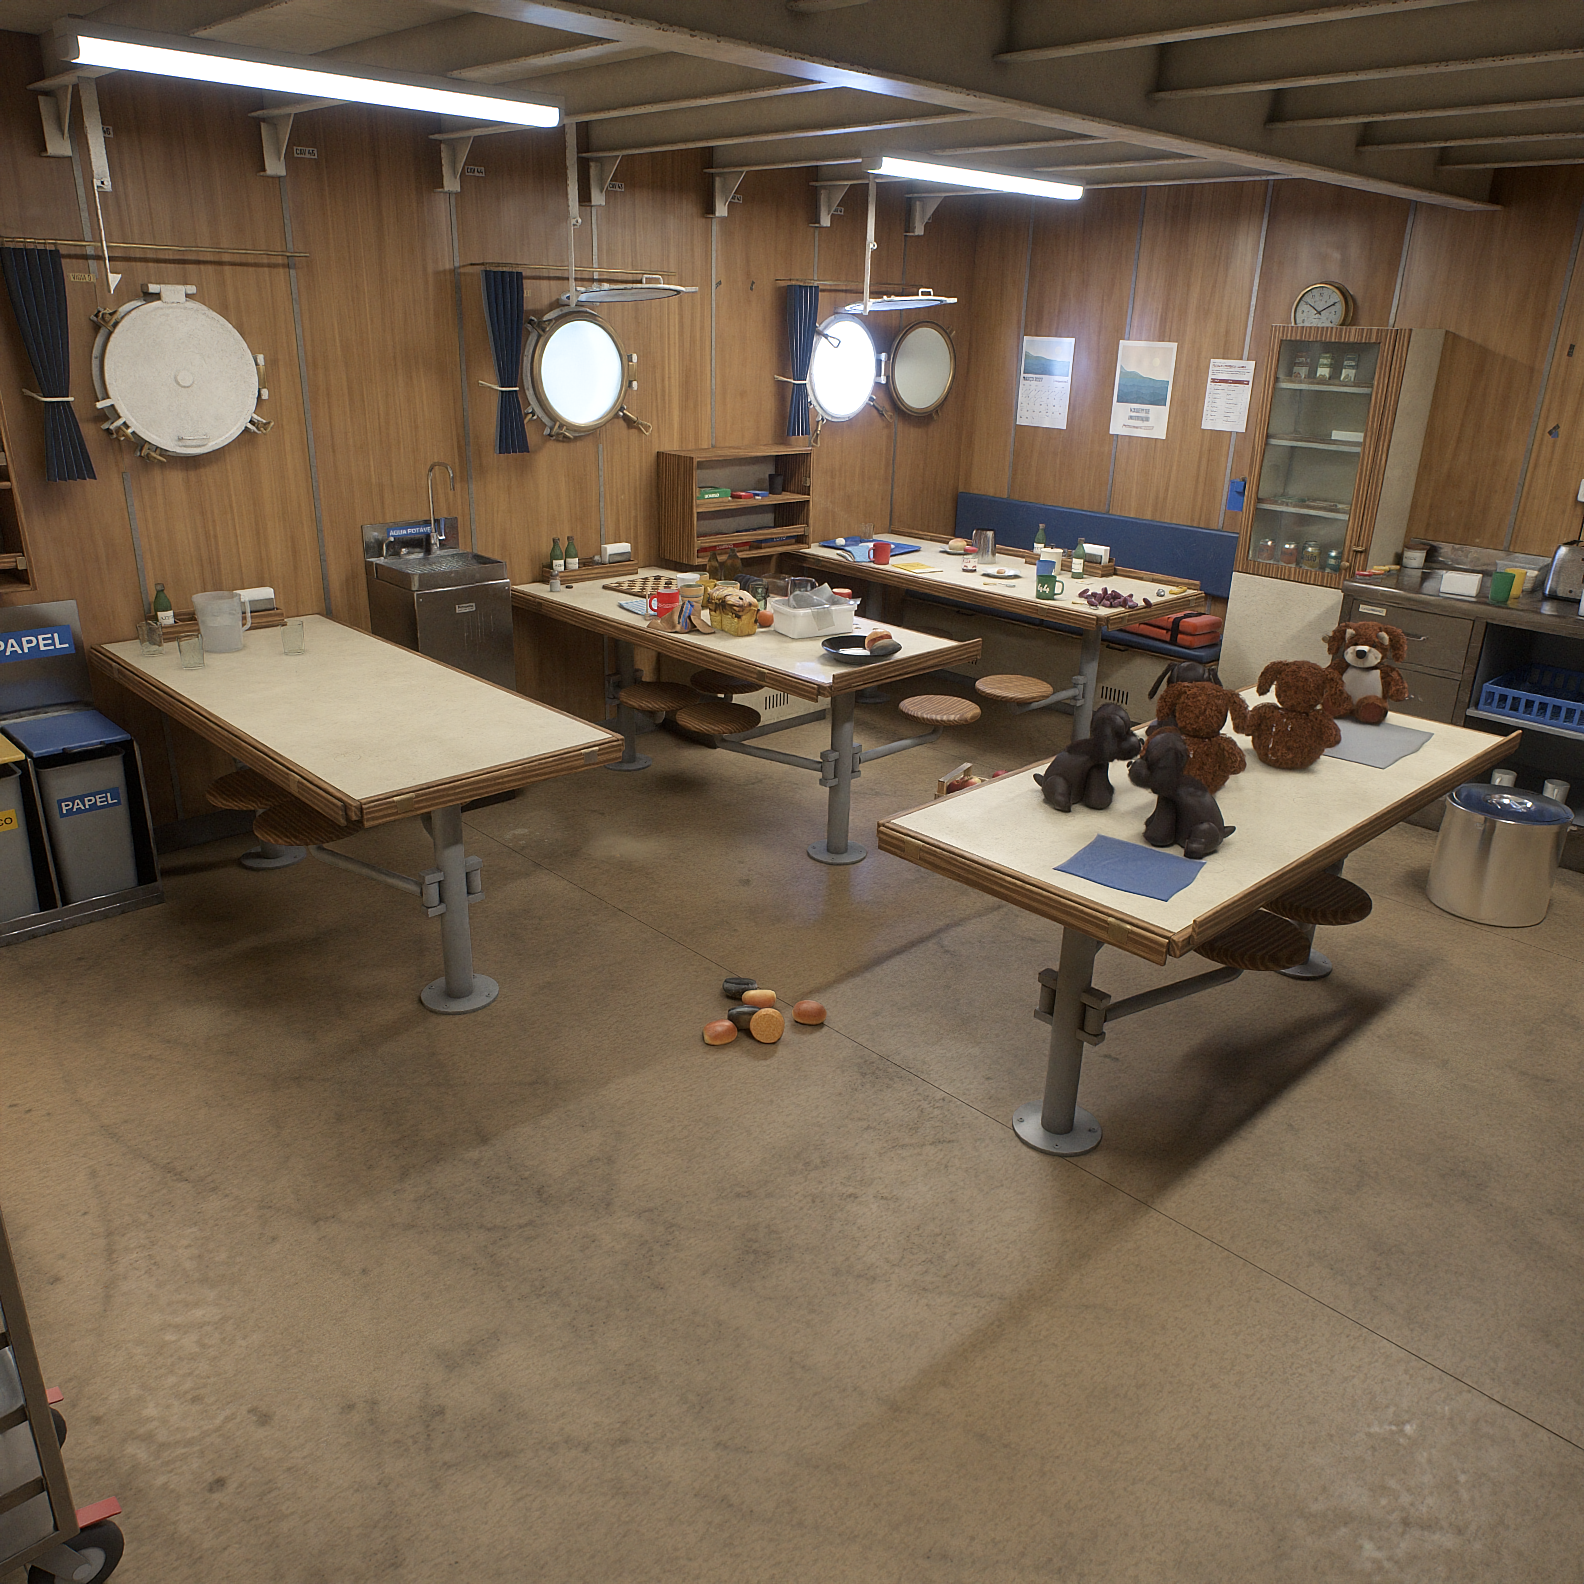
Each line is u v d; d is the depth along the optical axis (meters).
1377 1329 2.418
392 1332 2.342
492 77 3.908
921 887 4.222
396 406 4.454
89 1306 2.381
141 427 3.837
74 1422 2.136
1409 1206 2.759
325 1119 2.942
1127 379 5.887
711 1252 2.564
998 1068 3.220
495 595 4.531
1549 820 3.959
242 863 4.231
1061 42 2.614
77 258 3.663
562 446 4.970
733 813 4.793
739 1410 2.198
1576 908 4.212
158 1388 2.207
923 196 5.852
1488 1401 2.262
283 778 3.002
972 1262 2.558
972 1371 2.294
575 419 4.920
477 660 4.553
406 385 4.458
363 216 4.194
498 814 4.718
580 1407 2.195
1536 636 4.894
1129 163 4.404
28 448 3.709
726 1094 3.080
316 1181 2.735
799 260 5.548
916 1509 2.026
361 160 4.140
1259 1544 1.985
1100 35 2.550
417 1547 1.940
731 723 4.376
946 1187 2.775
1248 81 2.948
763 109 4.037
